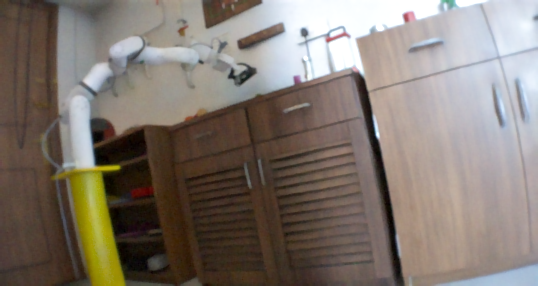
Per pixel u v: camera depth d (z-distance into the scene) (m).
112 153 2.394
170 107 2.131
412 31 1.025
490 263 0.956
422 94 1.017
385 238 1.128
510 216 0.885
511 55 0.878
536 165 0.847
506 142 0.895
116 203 1.977
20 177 1.791
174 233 1.785
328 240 1.231
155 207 2.183
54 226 1.948
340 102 1.198
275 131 1.317
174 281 1.701
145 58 1.493
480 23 0.920
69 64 2.302
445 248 0.981
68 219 2.049
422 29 1.009
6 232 1.602
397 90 1.054
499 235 0.899
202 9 2.013
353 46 1.593
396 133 1.058
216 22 1.935
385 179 1.316
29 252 1.714
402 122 1.048
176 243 1.779
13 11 1.860
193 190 1.514
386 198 1.261
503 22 0.883
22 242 1.688
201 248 1.512
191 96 2.049
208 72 1.988
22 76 1.911
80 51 2.414
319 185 1.243
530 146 0.857
